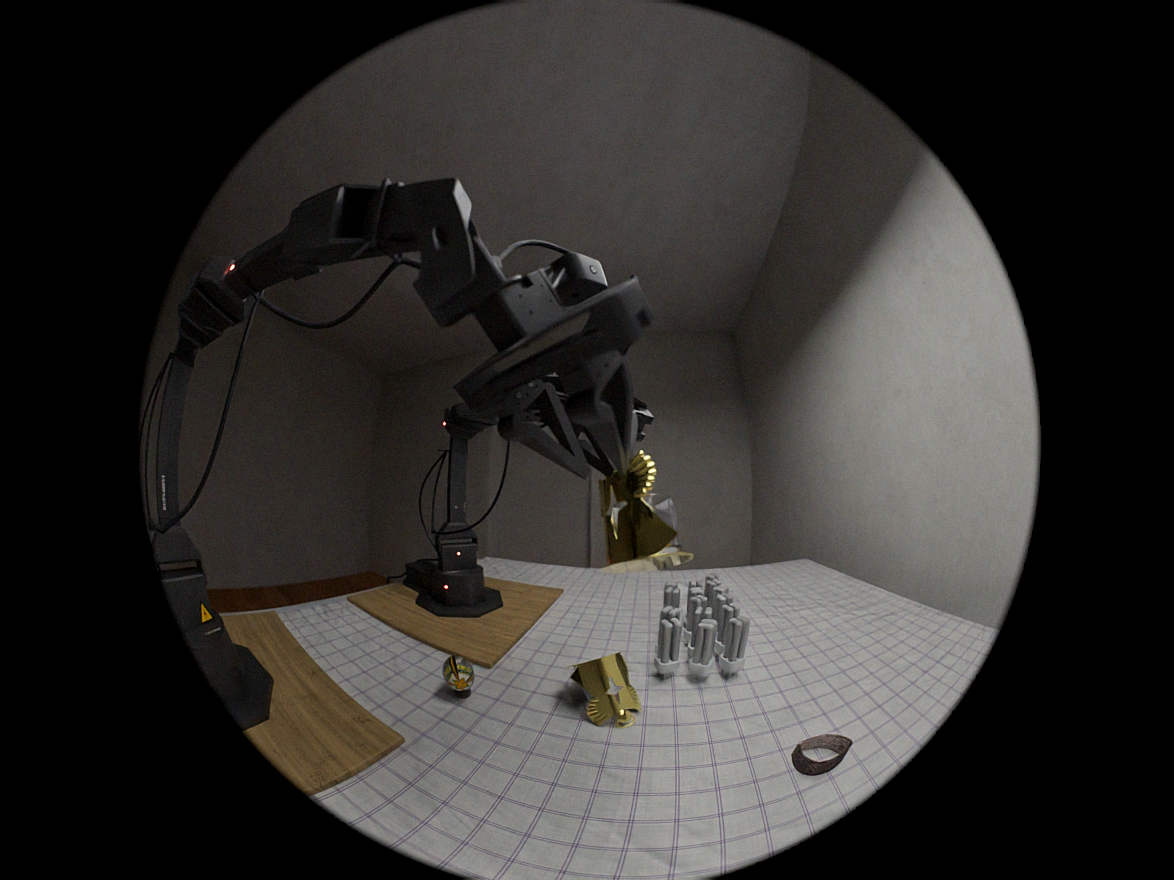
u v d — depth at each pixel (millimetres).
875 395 586
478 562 942
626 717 217
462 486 603
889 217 250
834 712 121
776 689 218
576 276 184
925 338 306
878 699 89
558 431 218
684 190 902
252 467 1183
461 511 591
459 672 240
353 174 518
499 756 147
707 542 1911
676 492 2024
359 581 2125
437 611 453
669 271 1518
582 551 2275
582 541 2289
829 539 849
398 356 2527
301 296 1178
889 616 242
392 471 2645
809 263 809
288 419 1625
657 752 160
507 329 148
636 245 1323
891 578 427
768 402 1567
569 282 187
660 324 2150
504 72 281
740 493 1915
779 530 1371
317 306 1376
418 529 2453
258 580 1000
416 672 262
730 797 69
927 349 308
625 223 1164
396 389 2830
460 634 395
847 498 757
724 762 122
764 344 1525
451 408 554
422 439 2603
